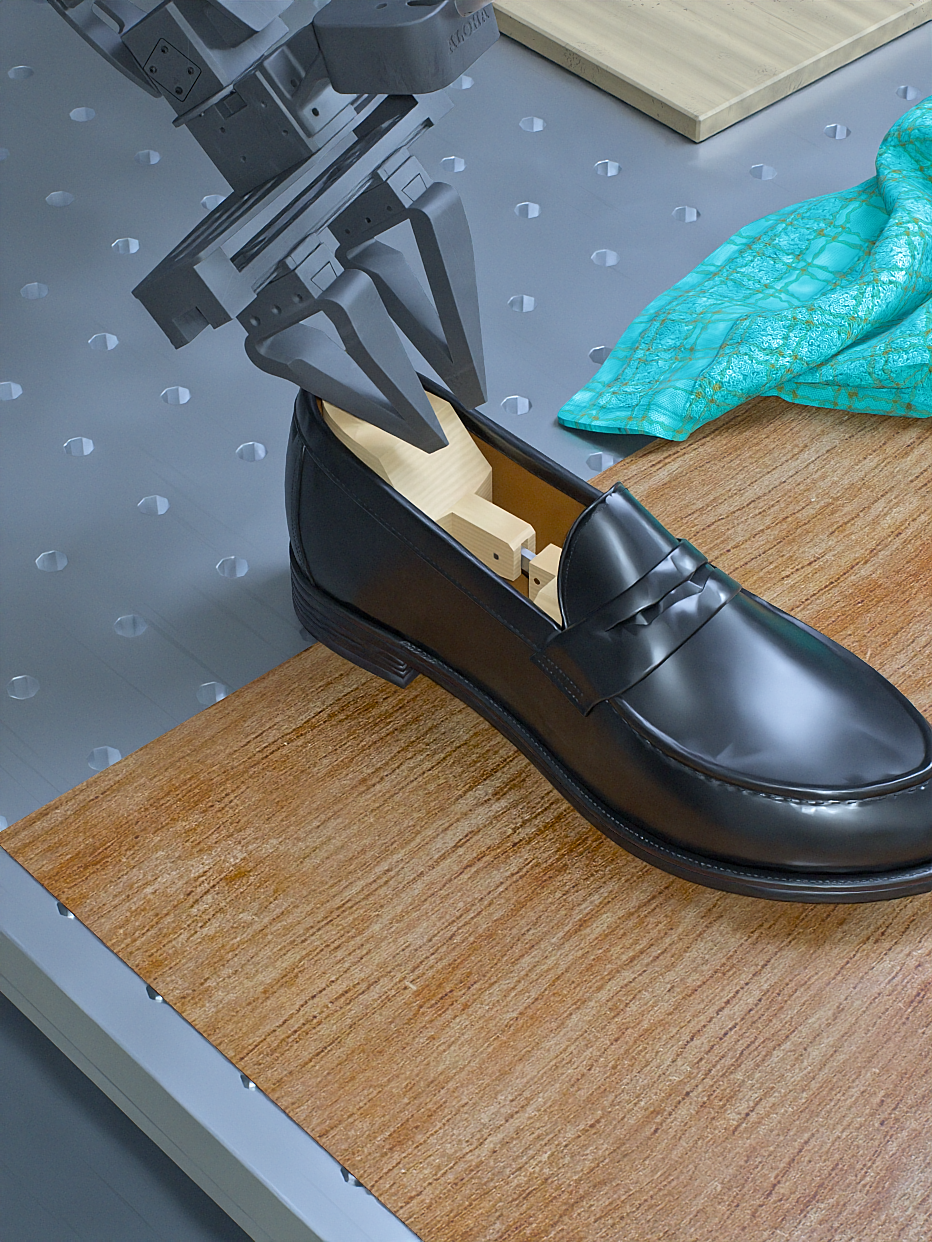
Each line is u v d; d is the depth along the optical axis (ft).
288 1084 3.079
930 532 3.733
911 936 3.222
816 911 3.251
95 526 3.770
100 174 4.381
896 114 4.475
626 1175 2.985
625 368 3.960
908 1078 3.073
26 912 3.271
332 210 3.275
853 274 4.077
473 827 3.355
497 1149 3.012
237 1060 3.105
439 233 3.337
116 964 3.212
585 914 3.253
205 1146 3.068
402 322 3.434
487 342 4.053
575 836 3.343
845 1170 2.986
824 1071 3.082
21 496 3.817
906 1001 3.152
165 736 3.474
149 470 3.854
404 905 3.267
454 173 4.369
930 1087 3.064
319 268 3.220
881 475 3.820
